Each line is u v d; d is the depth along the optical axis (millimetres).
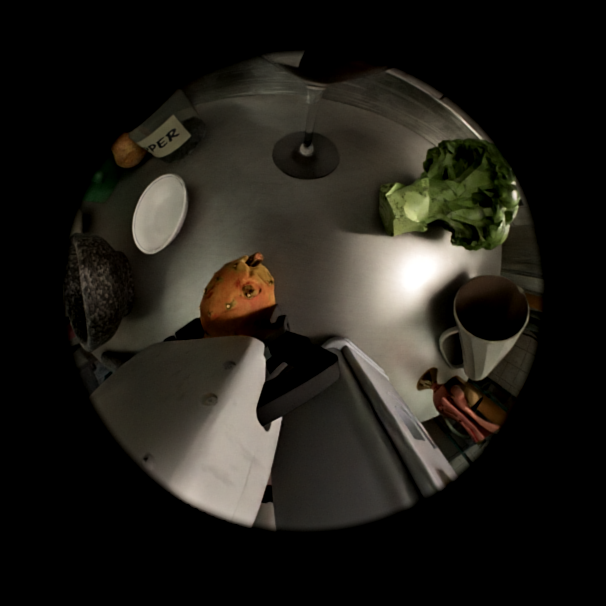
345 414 86
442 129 101
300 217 163
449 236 176
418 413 241
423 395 229
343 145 148
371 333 191
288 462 76
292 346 86
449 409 131
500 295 137
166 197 138
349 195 161
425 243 176
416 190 106
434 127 107
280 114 133
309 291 177
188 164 138
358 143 148
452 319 201
